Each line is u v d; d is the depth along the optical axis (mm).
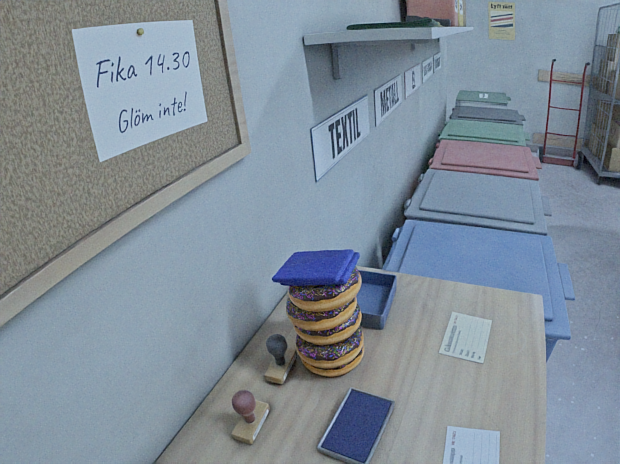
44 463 303
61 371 326
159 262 444
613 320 1681
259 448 468
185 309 497
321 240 901
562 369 1504
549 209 1201
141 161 383
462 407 484
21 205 266
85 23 285
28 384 291
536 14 3206
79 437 345
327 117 838
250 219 615
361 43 765
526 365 524
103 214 348
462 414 474
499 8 3351
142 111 371
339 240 1016
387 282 728
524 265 932
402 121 1551
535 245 1004
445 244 1065
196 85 437
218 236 544
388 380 546
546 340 754
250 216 614
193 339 519
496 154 1673
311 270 503
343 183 987
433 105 2380
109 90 328
